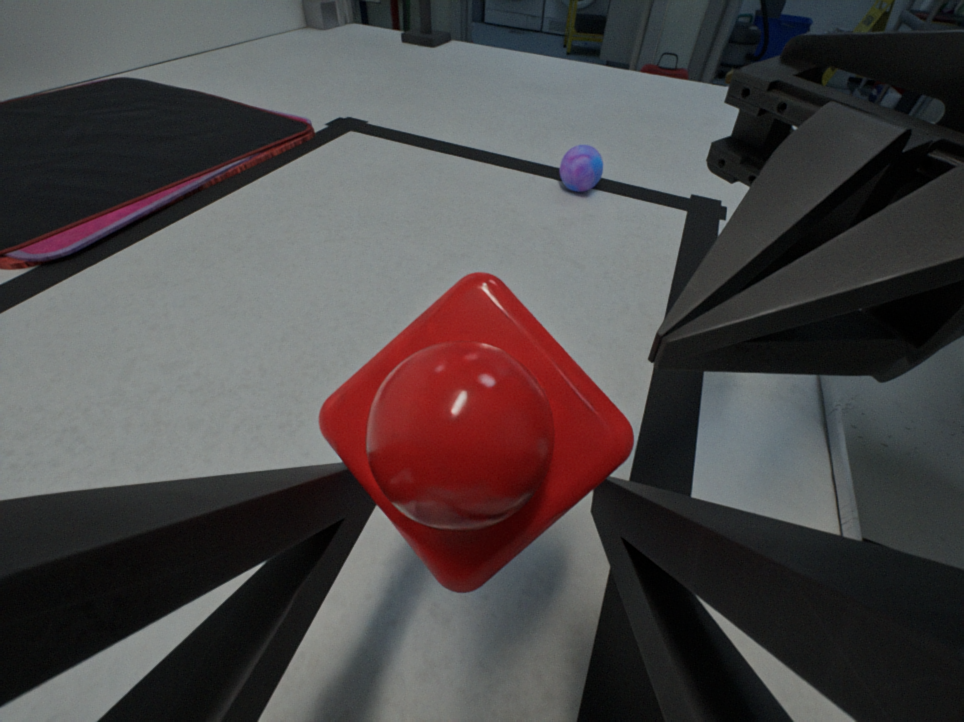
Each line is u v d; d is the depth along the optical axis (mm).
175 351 224
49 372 210
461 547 79
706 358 102
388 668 138
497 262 294
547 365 79
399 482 60
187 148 369
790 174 104
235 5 610
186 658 60
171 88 467
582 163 345
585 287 281
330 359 226
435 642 144
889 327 120
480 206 345
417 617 148
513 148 429
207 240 292
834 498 188
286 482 67
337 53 627
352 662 139
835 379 224
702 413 216
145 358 219
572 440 78
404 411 60
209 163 353
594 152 347
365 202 339
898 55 126
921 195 90
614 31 3128
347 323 245
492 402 60
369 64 598
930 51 120
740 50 3305
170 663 60
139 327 234
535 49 3785
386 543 164
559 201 359
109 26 491
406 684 136
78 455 181
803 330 105
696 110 544
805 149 105
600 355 239
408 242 305
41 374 209
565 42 3865
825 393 225
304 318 246
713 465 196
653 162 425
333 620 146
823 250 93
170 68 536
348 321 246
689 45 2094
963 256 81
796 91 138
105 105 424
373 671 138
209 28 588
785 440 208
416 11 2471
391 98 508
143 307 244
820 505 186
